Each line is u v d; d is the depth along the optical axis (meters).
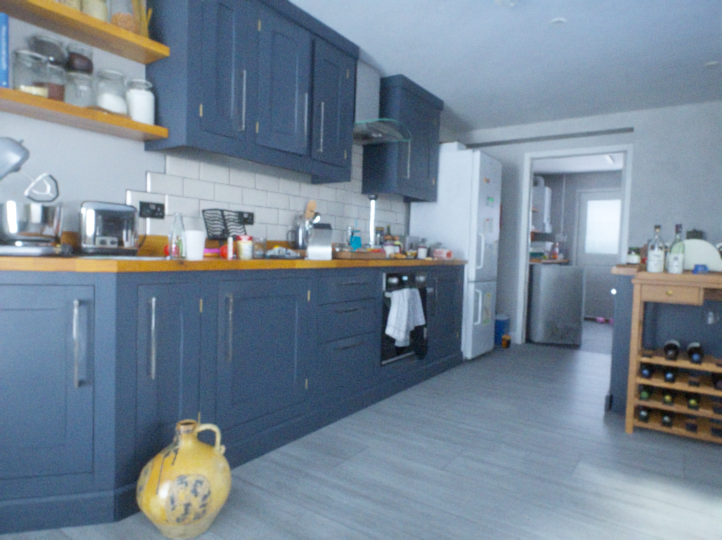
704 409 2.445
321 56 2.831
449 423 2.697
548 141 4.966
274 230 3.061
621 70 3.397
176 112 2.161
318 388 2.552
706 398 2.641
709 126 4.018
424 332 3.288
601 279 7.525
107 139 2.171
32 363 1.572
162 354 1.785
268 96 2.508
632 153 4.522
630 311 2.913
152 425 1.757
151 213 2.319
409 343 3.349
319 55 2.814
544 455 2.307
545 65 3.351
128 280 1.652
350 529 1.647
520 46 3.058
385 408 2.917
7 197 1.866
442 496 1.890
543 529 1.685
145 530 1.604
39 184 1.955
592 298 7.604
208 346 1.945
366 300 2.890
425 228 4.364
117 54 2.176
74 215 1.900
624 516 1.786
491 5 2.564
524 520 1.738
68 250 1.635
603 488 1.997
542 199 7.556
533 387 3.483
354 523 1.684
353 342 2.800
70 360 1.593
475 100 4.170
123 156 2.236
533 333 5.303
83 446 1.617
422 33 2.920
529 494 1.927
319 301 2.520
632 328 2.615
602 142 4.678
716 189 3.999
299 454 2.230
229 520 1.678
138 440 1.714
